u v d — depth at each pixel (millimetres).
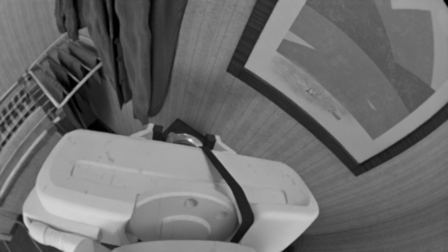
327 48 226
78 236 64
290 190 121
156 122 820
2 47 245
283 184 126
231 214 88
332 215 585
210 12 301
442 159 133
